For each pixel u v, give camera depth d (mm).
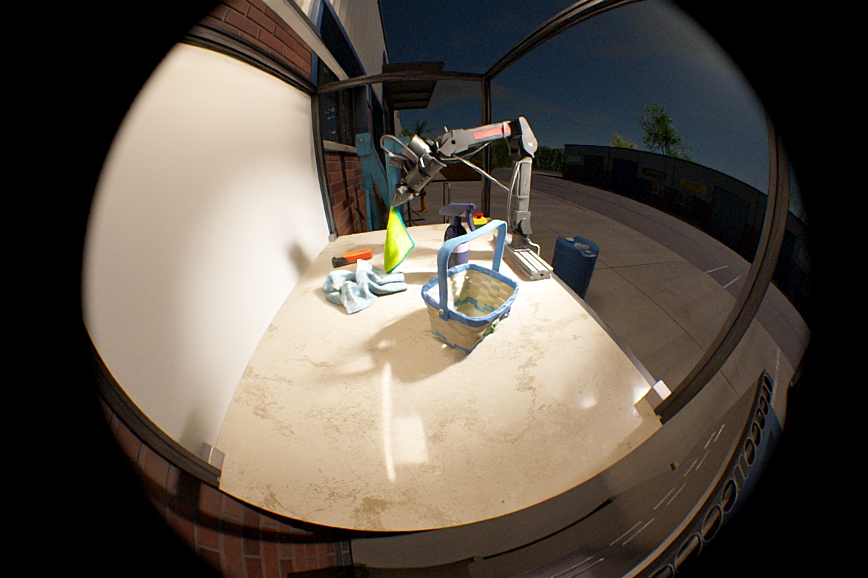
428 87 4909
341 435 279
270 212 527
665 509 100
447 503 200
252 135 359
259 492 153
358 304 551
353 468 235
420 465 249
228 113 229
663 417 227
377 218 1666
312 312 553
